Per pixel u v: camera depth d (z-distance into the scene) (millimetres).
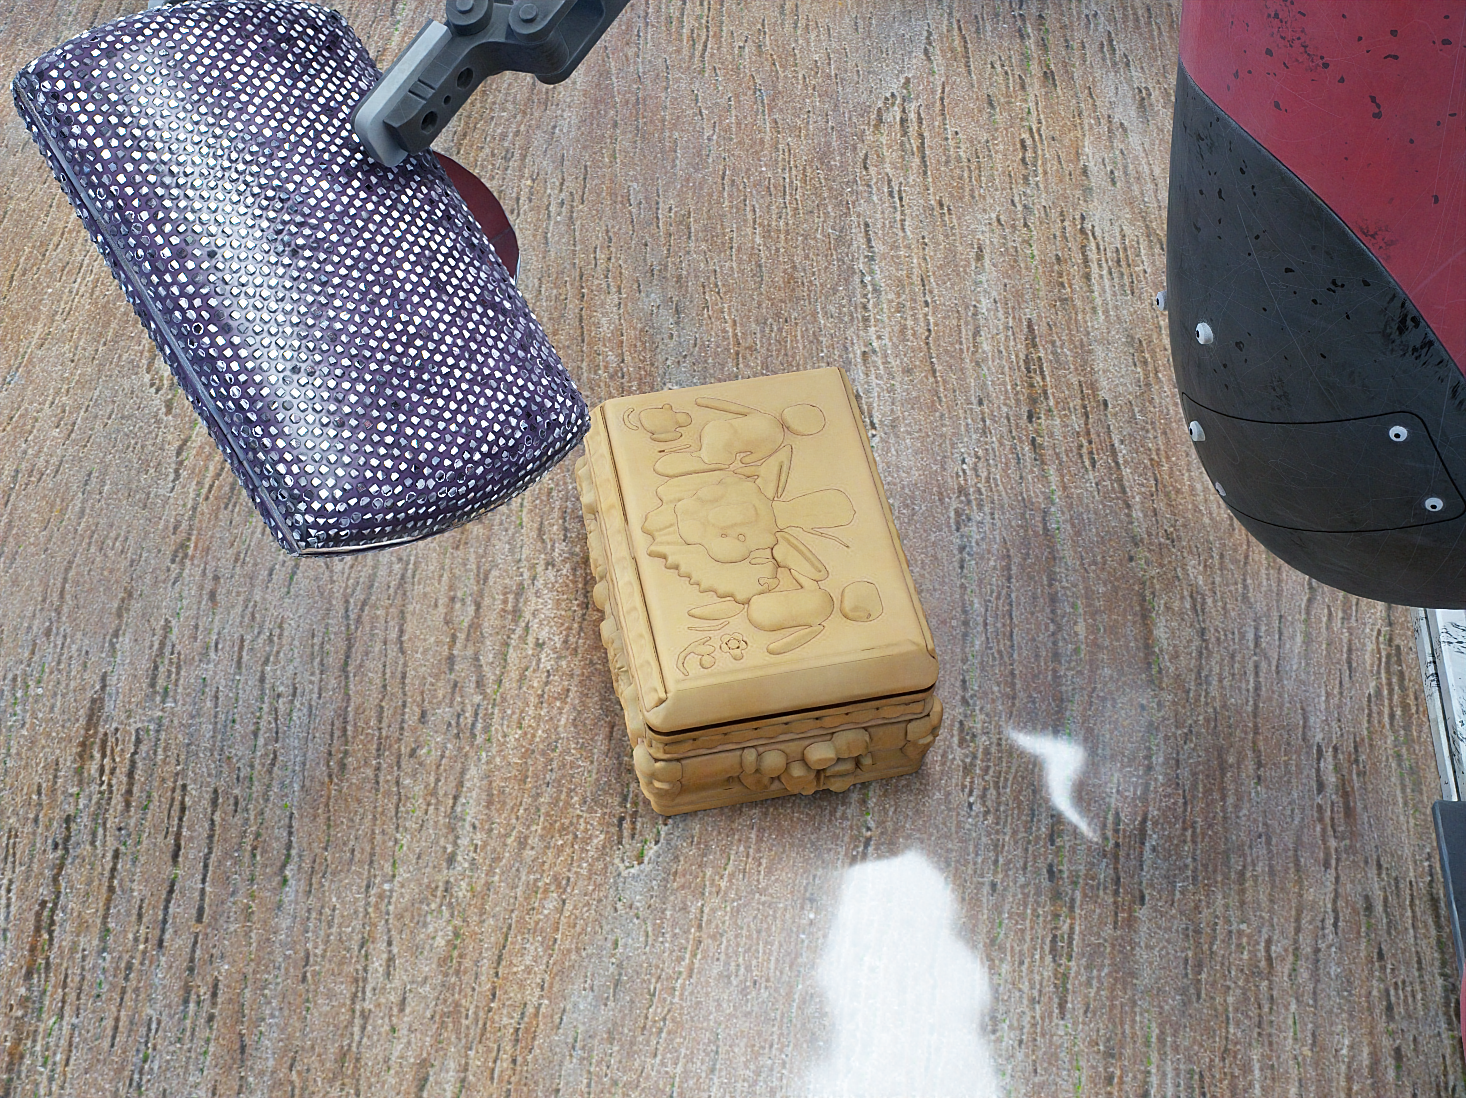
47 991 770
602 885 798
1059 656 863
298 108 591
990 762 832
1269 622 874
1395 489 453
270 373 554
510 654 861
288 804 818
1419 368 433
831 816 817
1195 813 819
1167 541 899
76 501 906
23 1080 749
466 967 777
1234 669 860
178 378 564
